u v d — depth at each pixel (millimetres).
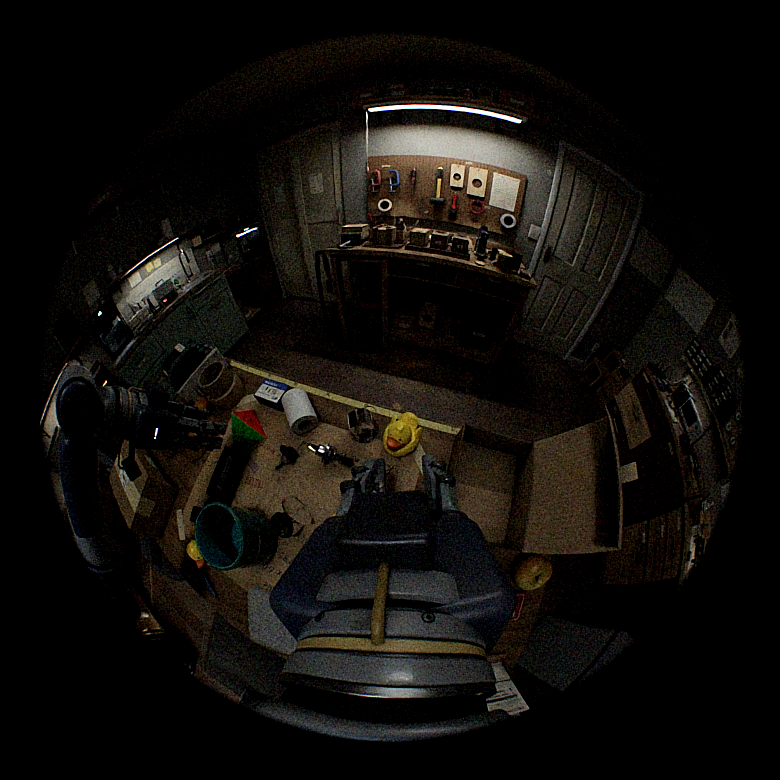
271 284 2147
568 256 1087
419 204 1227
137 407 114
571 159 449
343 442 397
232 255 1594
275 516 266
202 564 164
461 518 86
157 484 220
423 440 402
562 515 190
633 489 601
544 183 737
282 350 1823
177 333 1075
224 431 277
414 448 374
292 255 1969
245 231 1459
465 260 1060
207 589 160
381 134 788
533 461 297
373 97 430
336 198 1338
